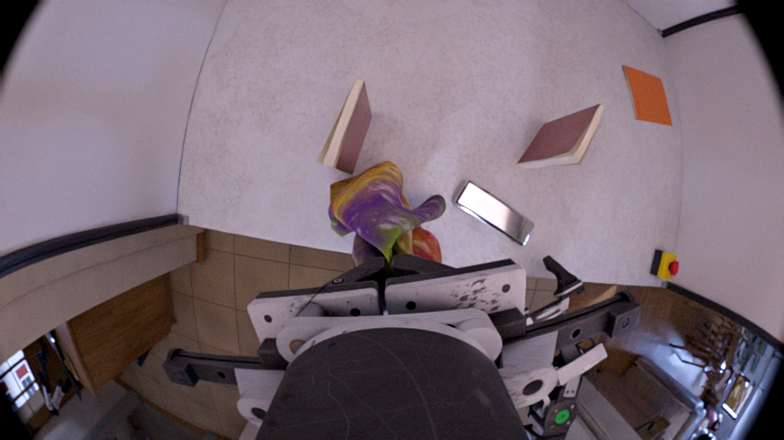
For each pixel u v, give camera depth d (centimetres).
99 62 17.3
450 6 43.7
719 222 31.7
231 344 132.4
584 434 73.8
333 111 46.9
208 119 46.5
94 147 22.8
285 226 49.6
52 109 10.7
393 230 17.9
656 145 47.0
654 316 134.1
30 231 10.2
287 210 49.2
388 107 46.8
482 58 45.4
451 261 50.5
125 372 140.3
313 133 47.4
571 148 30.5
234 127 46.9
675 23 29.2
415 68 45.8
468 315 6.4
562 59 44.9
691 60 30.8
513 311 7.9
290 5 43.3
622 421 70.1
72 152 18.0
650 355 139.6
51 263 30.4
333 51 45.2
